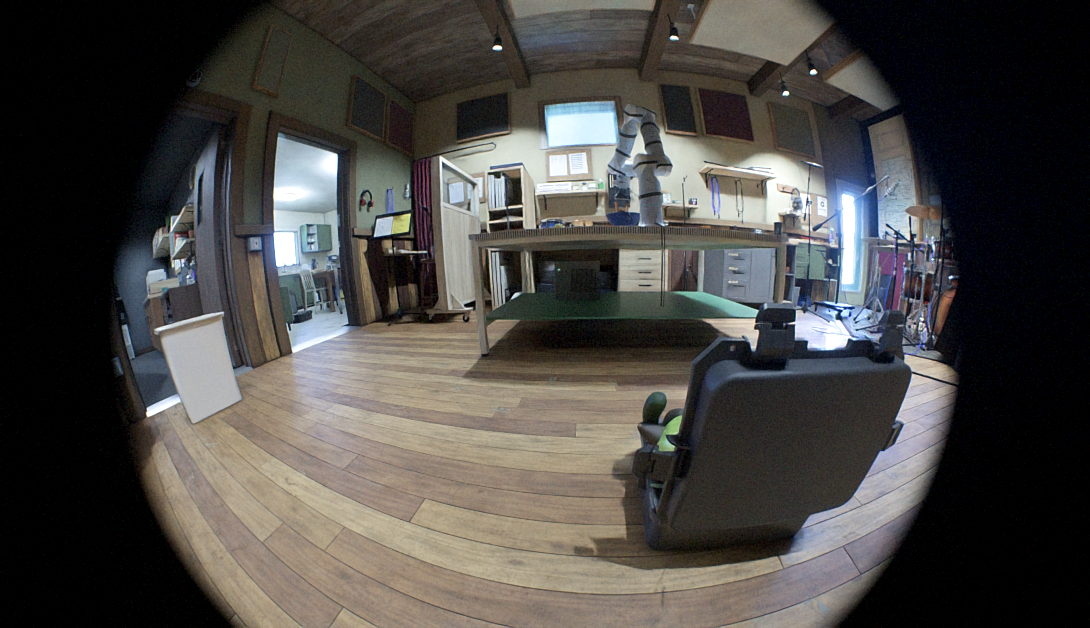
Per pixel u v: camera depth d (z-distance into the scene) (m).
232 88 0.750
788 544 0.300
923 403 0.412
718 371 0.254
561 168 3.058
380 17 1.338
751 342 1.527
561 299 2.137
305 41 1.136
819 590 0.175
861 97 0.994
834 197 2.281
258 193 1.297
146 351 1.595
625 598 0.310
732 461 0.256
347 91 1.882
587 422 0.895
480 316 1.545
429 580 0.351
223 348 0.828
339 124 1.935
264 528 0.347
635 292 2.447
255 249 1.333
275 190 3.352
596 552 0.418
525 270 2.678
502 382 1.249
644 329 2.023
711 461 0.263
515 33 1.949
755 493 0.258
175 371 0.551
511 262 3.344
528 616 0.294
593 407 0.989
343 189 2.271
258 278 1.417
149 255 1.577
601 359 1.471
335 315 3.587
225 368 0.834
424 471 0.665
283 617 0.178
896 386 0.161
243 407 0.857
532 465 0.700
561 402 1.044
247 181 1.173
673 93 2.472
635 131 1.330
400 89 2.670
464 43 2.026
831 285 2.613
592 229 1.286
